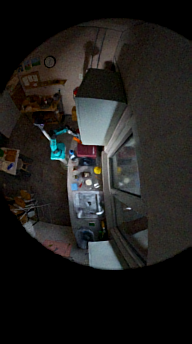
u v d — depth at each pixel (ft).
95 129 2.392
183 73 0.419
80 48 2.900
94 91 1.493
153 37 0.560
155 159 0.828
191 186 0.404
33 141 6.228
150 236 0.605
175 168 0.575
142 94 1.080
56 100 5.690
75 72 4.539
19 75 2.370
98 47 3.102
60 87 5.372
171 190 0.570
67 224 4.429
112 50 3.421
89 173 4.255
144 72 0.975
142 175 1.208
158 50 0.590
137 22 0.644
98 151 5.101
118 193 2.227
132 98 1.400
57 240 2.073
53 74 4.047
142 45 0.878
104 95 1.516
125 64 1.774
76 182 4.003
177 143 0.578
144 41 0.788
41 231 2.295
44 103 5.058
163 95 0.700
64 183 6.003
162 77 0.666
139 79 1.132
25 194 3.590
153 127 0.881
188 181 0.438
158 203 0.677
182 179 0.492
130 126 1.717
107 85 1.710
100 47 3.058
